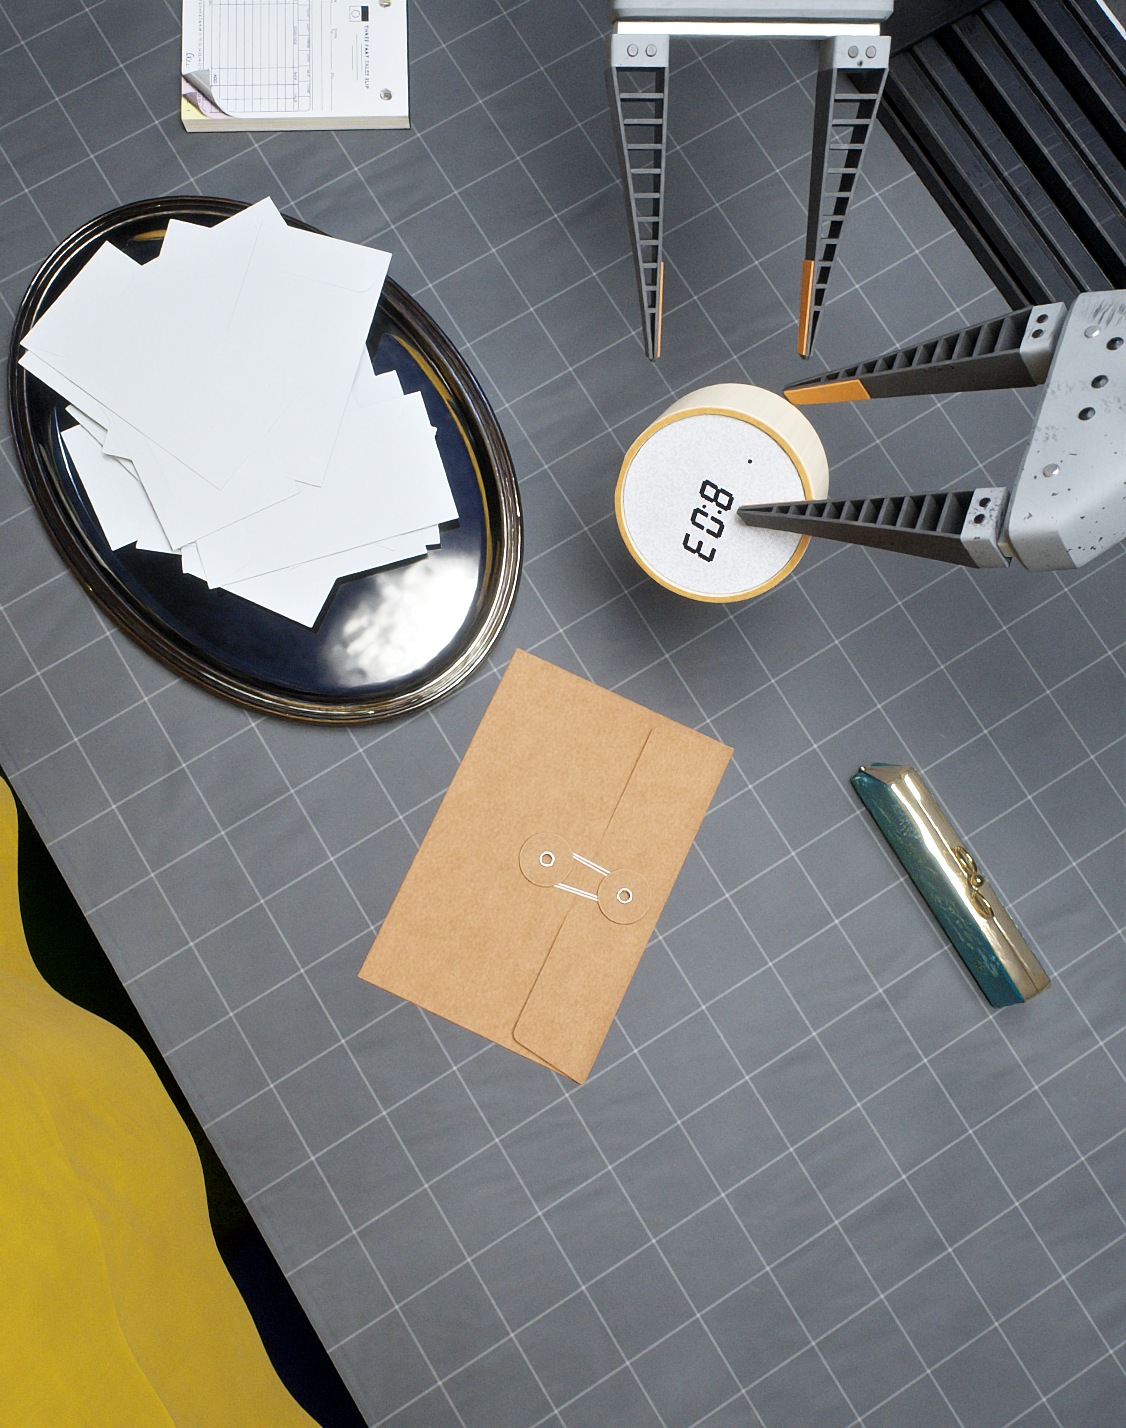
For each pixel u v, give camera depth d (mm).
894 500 500
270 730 739
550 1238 699
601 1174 705
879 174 807
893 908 733
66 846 725
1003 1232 706
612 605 757
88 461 758
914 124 780
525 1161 705
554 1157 706
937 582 765
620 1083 713
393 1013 716
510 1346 690
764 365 784
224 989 715
